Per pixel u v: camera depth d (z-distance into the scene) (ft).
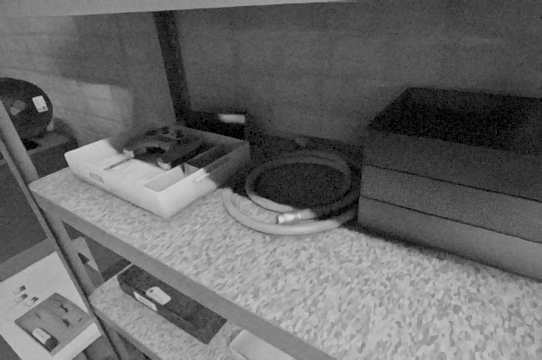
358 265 1.314
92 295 2.666
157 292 2.627
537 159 1.001
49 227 2.296
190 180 1.710
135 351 4.711
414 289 1.190
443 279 1.223
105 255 3.022
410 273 1.259
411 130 1.638
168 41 2.758
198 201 1.808
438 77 1.776
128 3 0.780
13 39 4.449
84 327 2.923
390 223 1.413
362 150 2.249
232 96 2.687
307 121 2.386
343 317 1.105
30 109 3.584
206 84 2.785
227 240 1.500
